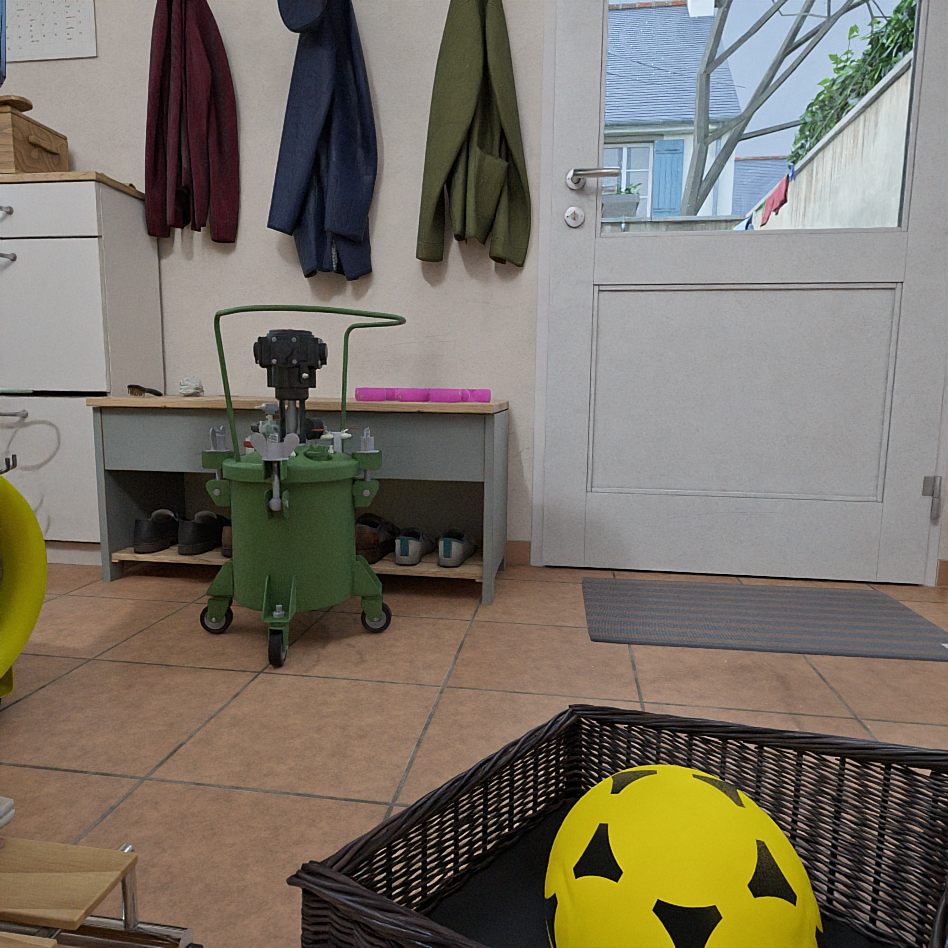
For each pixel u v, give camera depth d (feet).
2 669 3.223
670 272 5.772
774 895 1.451
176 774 2.895
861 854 1.983
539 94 5.793
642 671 4.005
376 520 5.620
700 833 1.515
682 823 1.536
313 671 3.947
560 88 5.714
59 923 1.577
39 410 5.888
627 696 3.678
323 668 3.990
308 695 3.643
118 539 5.716
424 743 3.170
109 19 6.256
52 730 3.245
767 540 5.936
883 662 4.182
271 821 2.593
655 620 4.835
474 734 3.258
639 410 5.997
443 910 2.081
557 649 4.323
